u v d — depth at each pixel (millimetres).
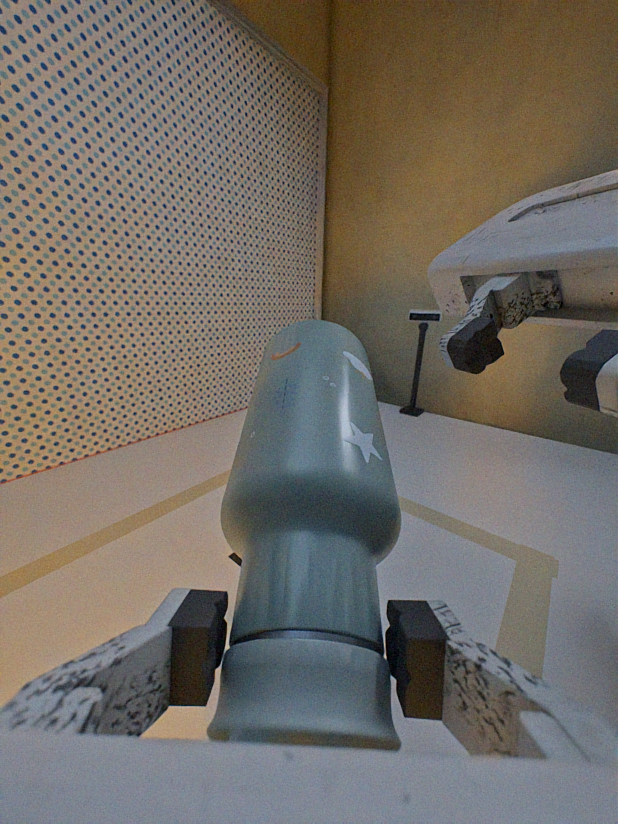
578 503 558
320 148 1012
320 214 1065
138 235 673
